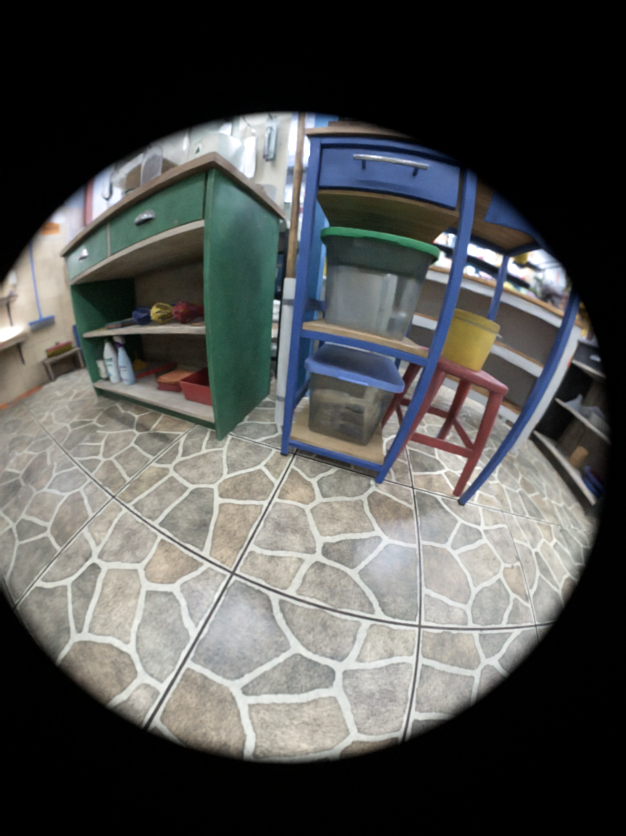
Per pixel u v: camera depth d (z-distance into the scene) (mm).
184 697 173
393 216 312
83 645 181
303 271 388
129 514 464
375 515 550
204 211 329
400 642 276
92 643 193
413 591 367
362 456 634
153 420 837
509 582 328
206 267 415
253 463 686
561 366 517
